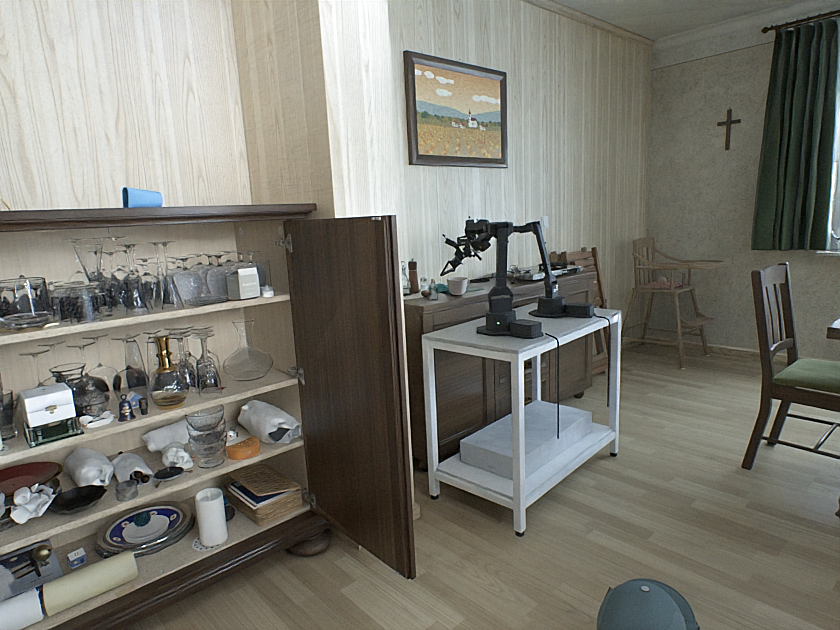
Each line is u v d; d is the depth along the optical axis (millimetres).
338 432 1785
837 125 3623
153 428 2045
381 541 1692
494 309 2194
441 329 2314
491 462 2246
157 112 1965
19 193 1718
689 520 2103
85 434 1514
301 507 2042
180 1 1978
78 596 1550
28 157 1724
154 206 1612
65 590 1533
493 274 3189
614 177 4234
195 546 1831
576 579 1800
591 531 2063
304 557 1991
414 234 2876
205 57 2058
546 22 3448
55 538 1863
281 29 1863
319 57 1724
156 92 1956
